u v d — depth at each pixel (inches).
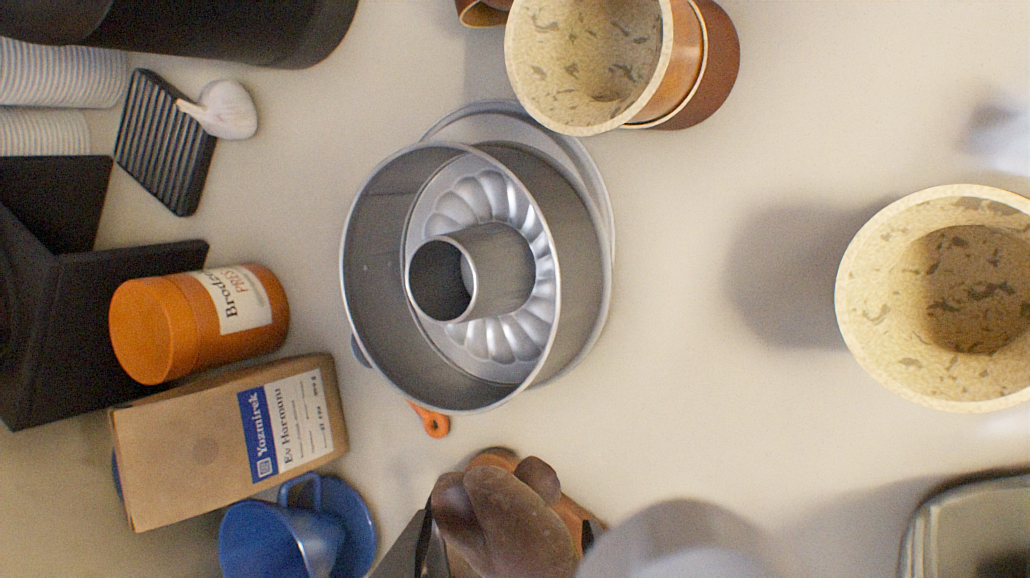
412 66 26.01
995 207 13.75
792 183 20.14
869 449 20.03
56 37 20.91
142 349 27.71
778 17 19.78
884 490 19.97
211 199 32.33
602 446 24.16
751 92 20.38
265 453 26.78
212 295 28.25
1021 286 17.21
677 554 3.38
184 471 24.81
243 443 26.16
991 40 17.48
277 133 29.78
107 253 29.36
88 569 28.38
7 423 30.49
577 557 10.03
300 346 30.71
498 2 21.09
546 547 9.83
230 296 28.77
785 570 3.45
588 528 10.77
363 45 26.99
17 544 28.09
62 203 34.73
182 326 26.93
